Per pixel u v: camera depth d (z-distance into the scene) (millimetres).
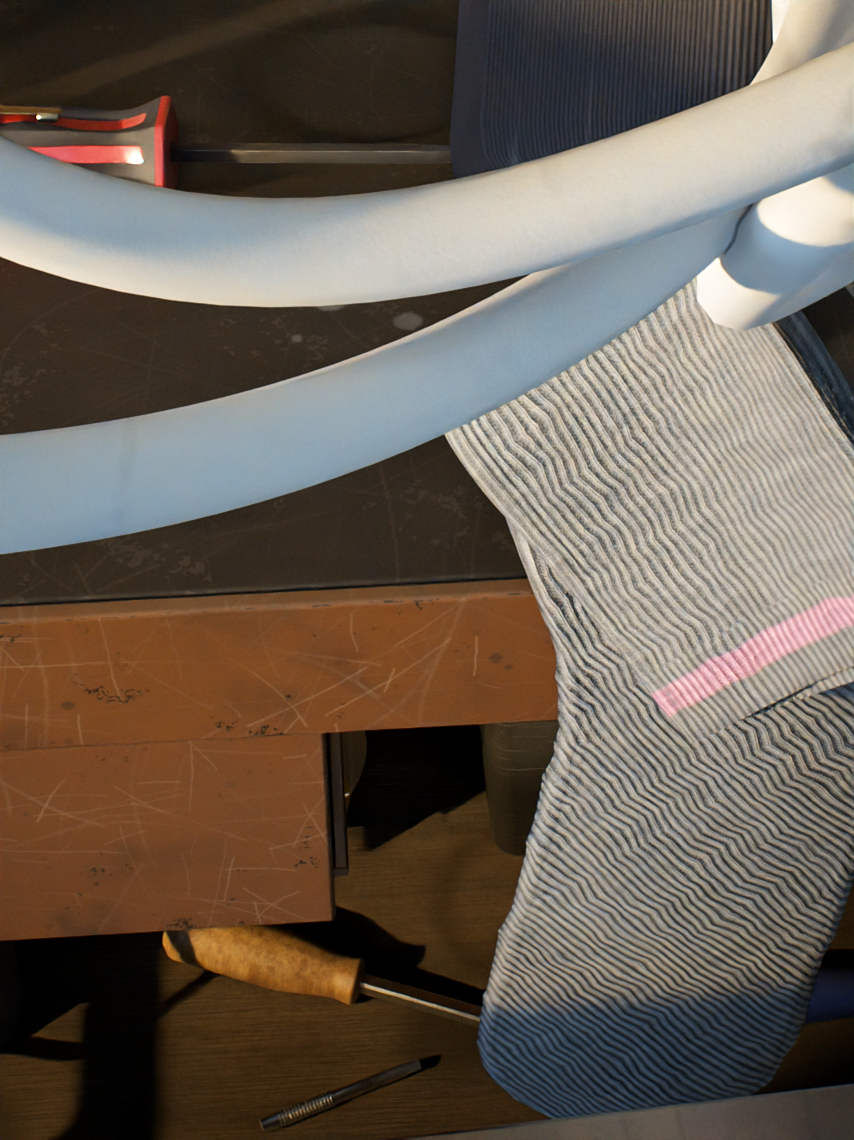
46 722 483
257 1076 1028
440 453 507
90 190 134
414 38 664
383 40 663
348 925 1096
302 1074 1028
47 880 538
